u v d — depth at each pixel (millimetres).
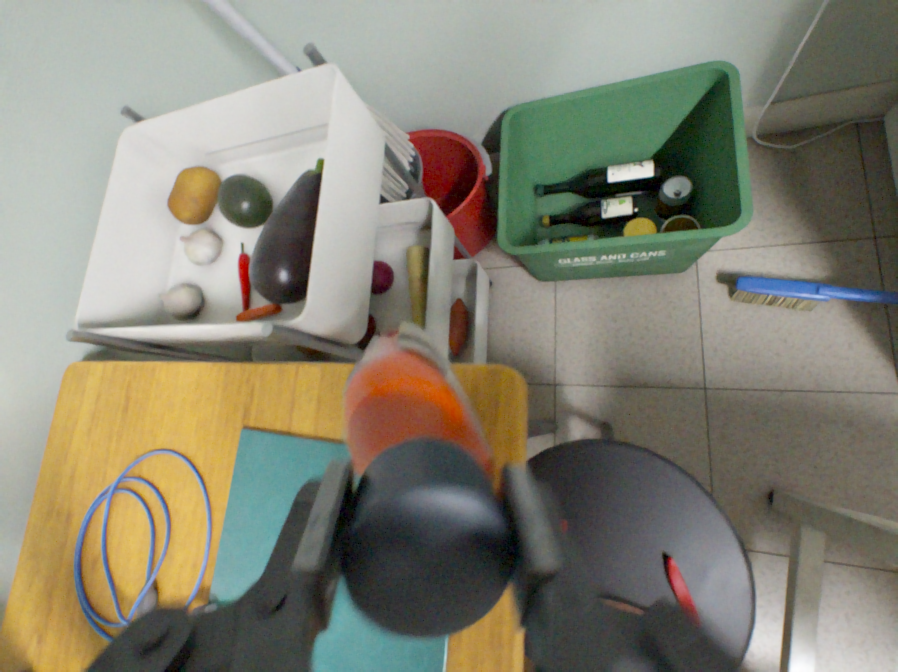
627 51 762
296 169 546
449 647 266
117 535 394
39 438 479
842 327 816
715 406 865
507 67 812
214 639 73
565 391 980
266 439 347
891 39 711
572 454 531
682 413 884
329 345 425
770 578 777
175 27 643
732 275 904
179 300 531
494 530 96
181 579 356
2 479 448
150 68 605
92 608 386
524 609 92
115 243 524
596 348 975
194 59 673
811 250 861
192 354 589
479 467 115
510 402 285
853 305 816
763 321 865
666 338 925
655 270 922
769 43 731
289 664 66
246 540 334
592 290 1006
